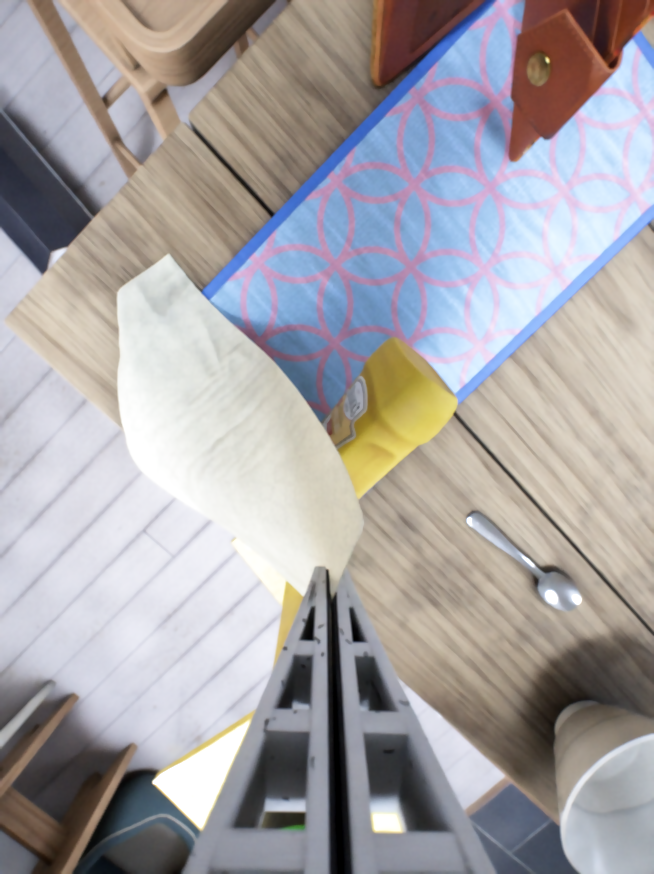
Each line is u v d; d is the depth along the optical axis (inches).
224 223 8.67
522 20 7.72
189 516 40.04
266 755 2.04
